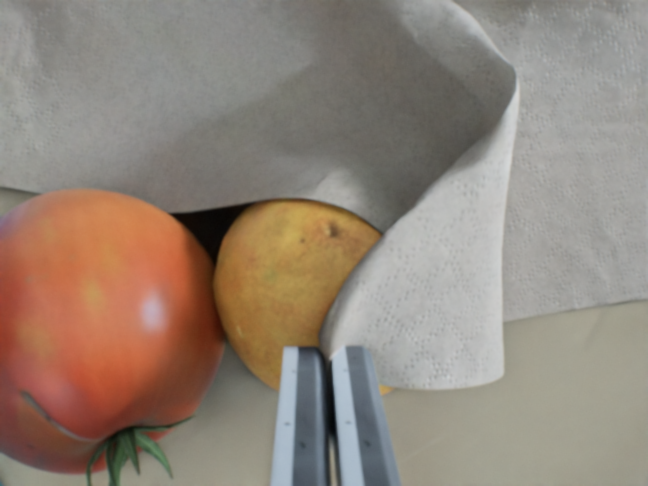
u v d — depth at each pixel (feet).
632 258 0.658
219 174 0.584
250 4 0.622
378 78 0.562
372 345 0.429
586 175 0.660
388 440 0.302
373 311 0.408
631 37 0.627
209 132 0.633
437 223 0.406
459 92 0.498
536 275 0.657
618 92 0.650
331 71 0.596
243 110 0.630
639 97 0.651
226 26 0.640
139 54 0.658
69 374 0.418
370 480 0.265
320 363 0.384
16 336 0.418
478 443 0.658
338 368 0.370
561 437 0.658
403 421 0.658
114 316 0.431
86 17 0.653
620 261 0.658
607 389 0.660
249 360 0.493
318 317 0.432
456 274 0.426
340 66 0.588
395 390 0.658
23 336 0.417
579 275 0.658
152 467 0.655
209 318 0.498
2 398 0.423
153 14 0.653
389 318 0.419
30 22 0.650
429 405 0.658
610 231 0.659
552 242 0.658
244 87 0.637
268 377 0.487
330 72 0.597
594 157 0.660
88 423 0.432
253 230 0.470
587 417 0.659
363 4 0.533
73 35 0.655
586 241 0.658
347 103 0.589
